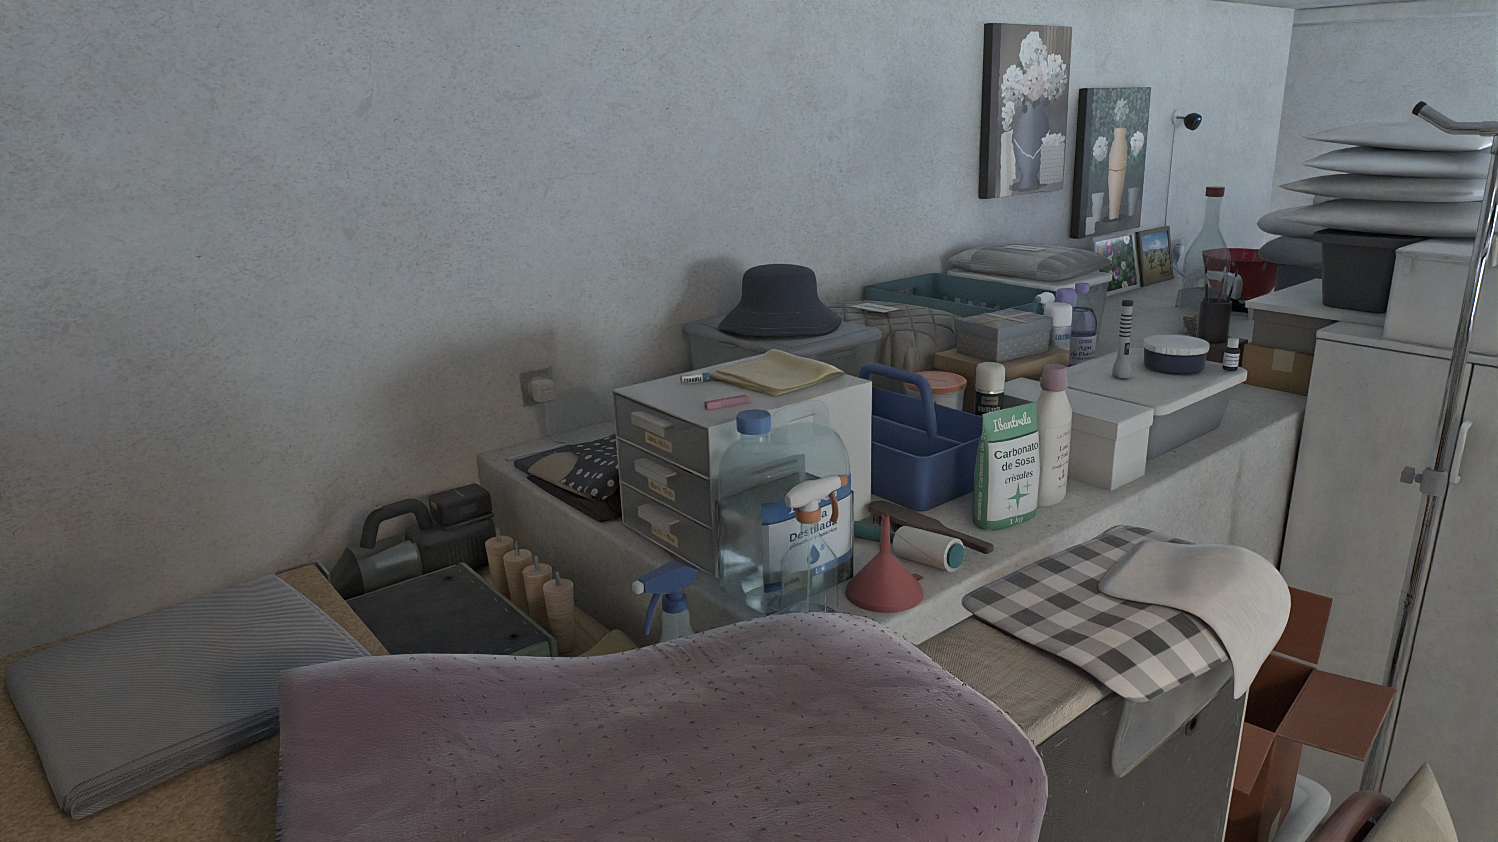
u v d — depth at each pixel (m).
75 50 1.457
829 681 0.524
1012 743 0.478
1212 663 0.598
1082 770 0.572
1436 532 1.994
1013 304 2.645
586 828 0.429
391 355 1.883
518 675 0.539
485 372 2.019
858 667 0.535
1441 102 4.438
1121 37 3.218
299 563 1.859
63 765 0.498
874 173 2.618
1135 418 1.752
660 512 1.541
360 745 0.477
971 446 1.724
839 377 1.622
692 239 2.281
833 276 2.607
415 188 1.839
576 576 1.781
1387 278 2.115
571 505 1.759
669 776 0.462
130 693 0.562
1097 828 0.606
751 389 1.564
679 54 2.144
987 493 1.594
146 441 1.642
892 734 0.482
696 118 2.211
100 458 1.603
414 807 0.441
